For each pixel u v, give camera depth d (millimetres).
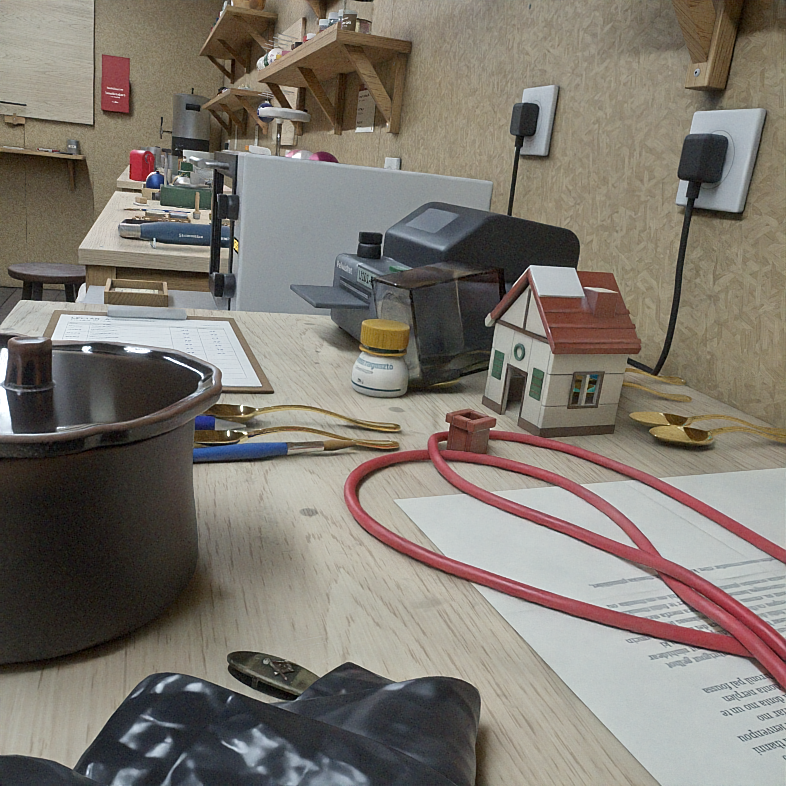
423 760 193
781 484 472
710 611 297
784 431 581
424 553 325
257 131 3501
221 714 199
